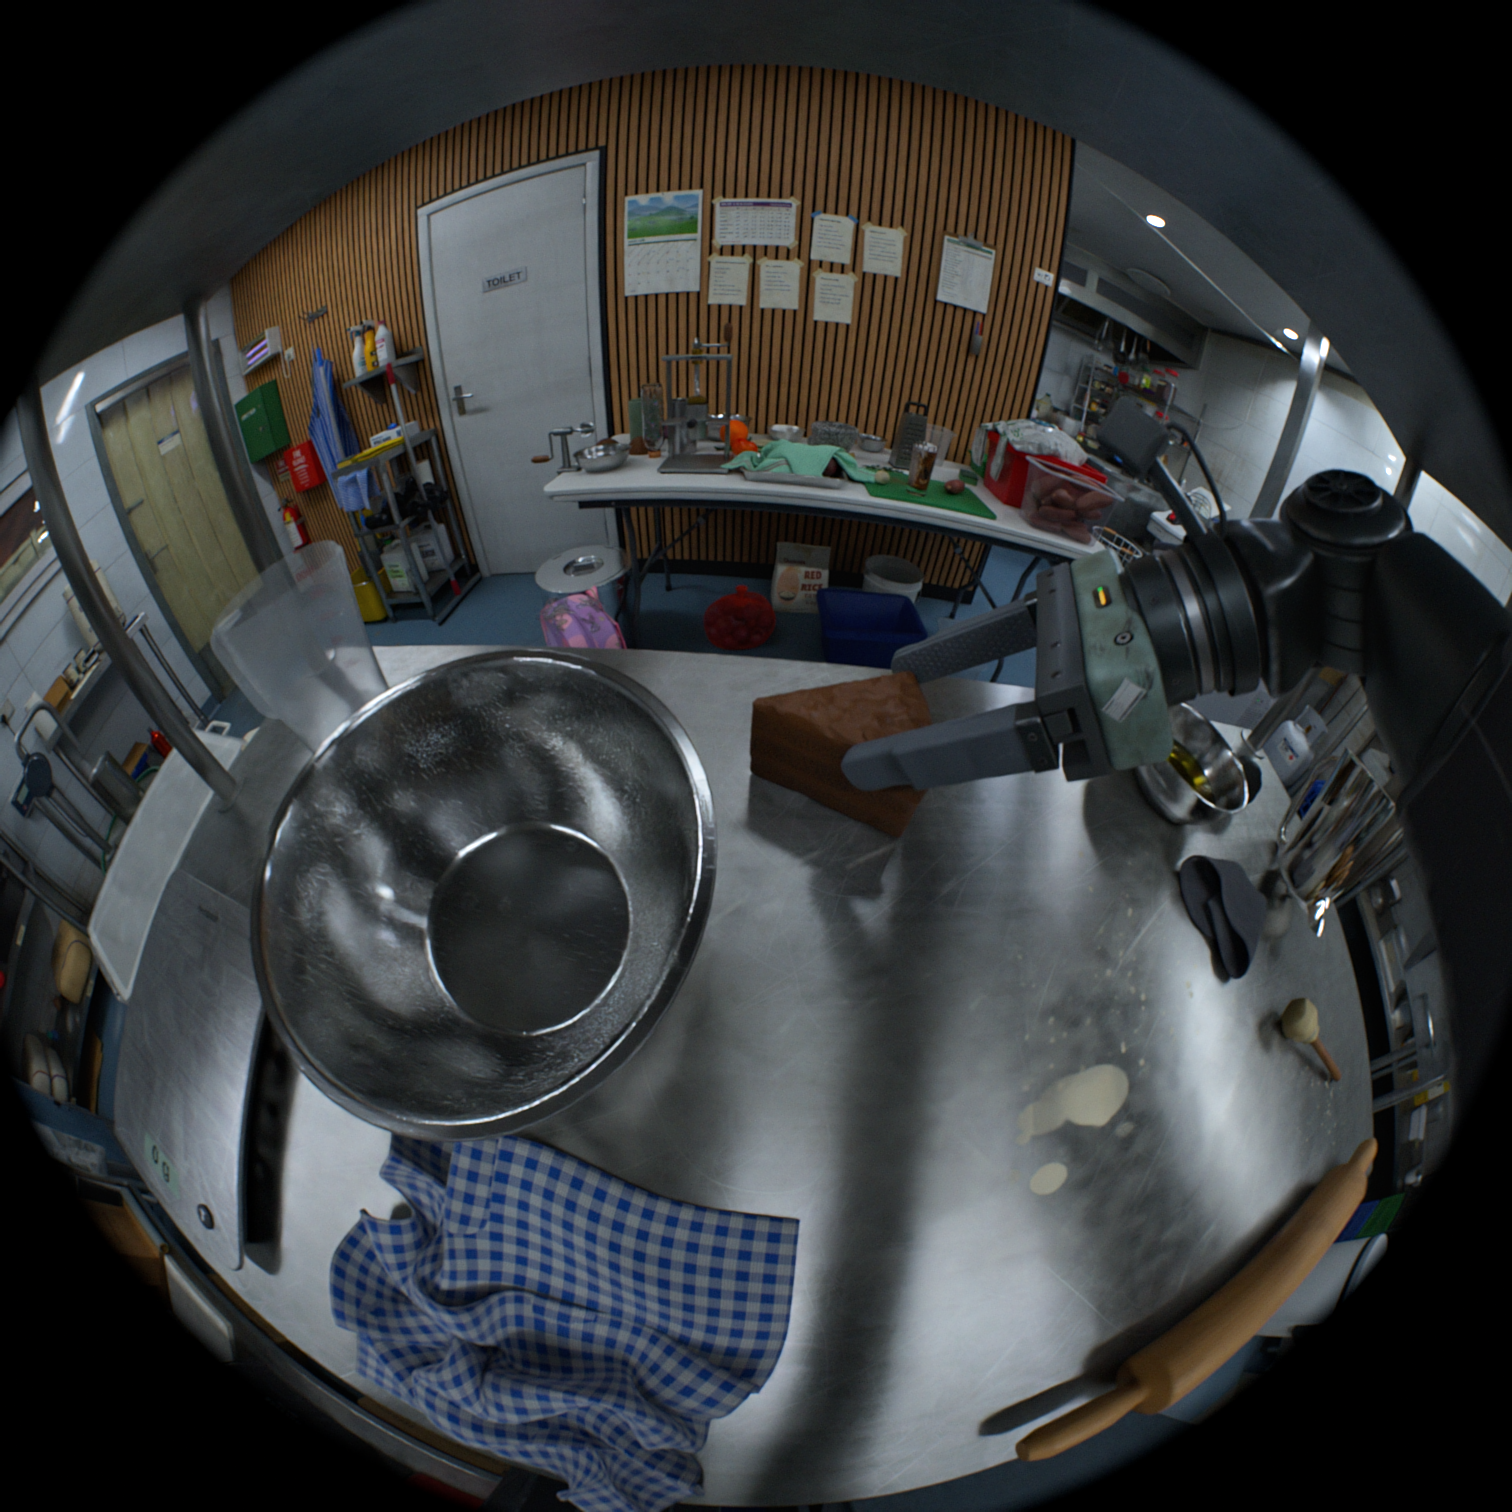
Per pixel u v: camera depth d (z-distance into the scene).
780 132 0.640
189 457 0.880
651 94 0.470
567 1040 0.175
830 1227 0.130
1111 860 0.258
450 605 1.970
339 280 0.812
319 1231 0.070
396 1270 0.068
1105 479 1.072
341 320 0.988
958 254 0.960
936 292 1.107
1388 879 0.666
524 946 0.214
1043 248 0.838
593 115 0.519
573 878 0.243
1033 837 0.272
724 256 1.091
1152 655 0.114
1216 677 0.115
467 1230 0.098
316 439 1.363
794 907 0.241
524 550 2.130
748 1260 0.117
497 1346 0.056
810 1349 0.081
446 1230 0.091
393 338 1.165
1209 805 0.228
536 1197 0.124
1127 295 1.617
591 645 1.222
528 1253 0.105
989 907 0.240
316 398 1.193
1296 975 0.167
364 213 0.576
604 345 1.370
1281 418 1.127
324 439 1.373
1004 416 1.456
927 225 0.895
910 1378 0.059
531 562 2.186
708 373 1.488
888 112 0.505
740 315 1.293
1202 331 1.447
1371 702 0.053
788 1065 0.185
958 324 1.199
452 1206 0.101
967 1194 0.134
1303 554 0.070
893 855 0.263
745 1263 0.116
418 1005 0.169
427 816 0.230
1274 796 0.297
